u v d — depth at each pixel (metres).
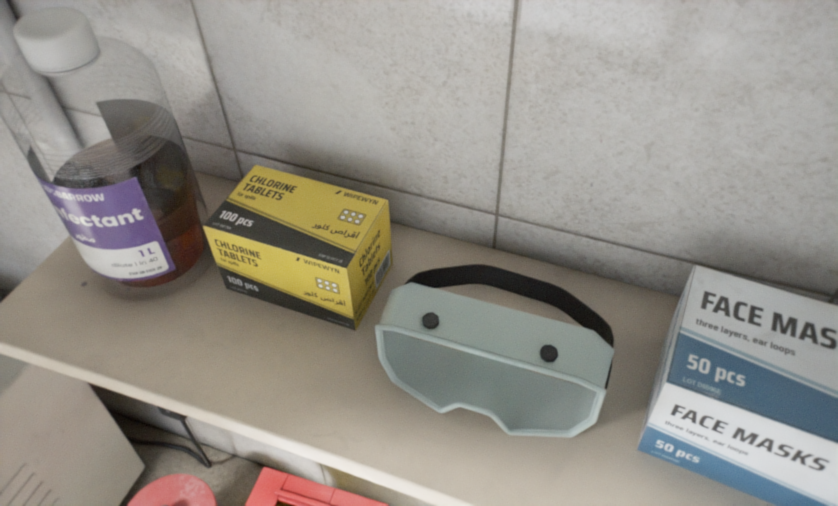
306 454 0.489
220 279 0.582
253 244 0.512
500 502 0.451
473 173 0.548
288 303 0.553
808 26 0.386
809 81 0.407
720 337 0.432
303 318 0.553
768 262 0.507
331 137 0.577
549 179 0.524
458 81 0.491
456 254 0.596
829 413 0.398
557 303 0.552
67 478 0.988
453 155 0.542
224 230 0.516
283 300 0.553
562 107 0.476
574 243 0.562
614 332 0.538
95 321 0.555
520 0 0.433
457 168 0.550
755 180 0.464
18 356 0.551
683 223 0.509
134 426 1.247
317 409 0.498
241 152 0.632
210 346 0.537
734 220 0.492
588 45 0.437
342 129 0.566
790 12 0.384
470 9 0.449
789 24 0.389
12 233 0.907
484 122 0.508
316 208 0.530
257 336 0.542
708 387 0.409
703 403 0.410
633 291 0.565
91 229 0.505
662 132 0.462
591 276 0.577
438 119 0.522
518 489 0.457
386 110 0.534
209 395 0.508
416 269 0.585
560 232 0.559
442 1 0.452
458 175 0.555
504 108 0.493
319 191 0.542
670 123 0.456
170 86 0.604
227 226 0.518
